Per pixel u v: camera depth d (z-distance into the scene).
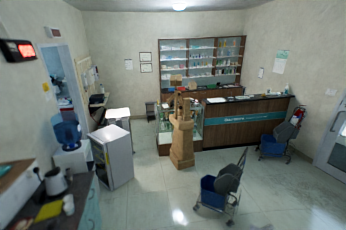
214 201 2.392
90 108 4.009
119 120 3.339
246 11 4.924
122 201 2.778
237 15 4.919
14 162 1.527
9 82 1.719
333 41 3.078
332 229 2.499
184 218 2.501
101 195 2.896
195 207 2.545
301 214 2.600
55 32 2.625
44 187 1.908
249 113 3.711
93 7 3.794
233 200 2.752
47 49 4.494
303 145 3.599
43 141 2.103
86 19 4.386
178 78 2.816
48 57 4.557
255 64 4.698
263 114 3.771
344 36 2.983
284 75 3.857
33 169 1.807
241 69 5.309
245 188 2.957
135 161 3.630
